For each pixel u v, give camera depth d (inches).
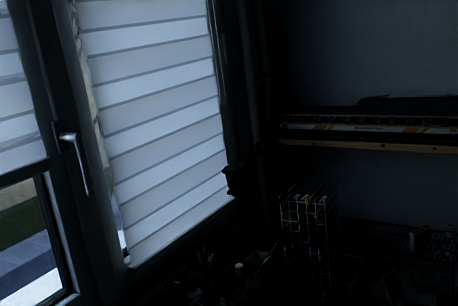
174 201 48.12
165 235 46.92
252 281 50.23
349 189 64.98
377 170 61.75
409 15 53.55
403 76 56.07
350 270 62.64
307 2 59.83
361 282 54.48
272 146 55.42
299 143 59.62
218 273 48.44
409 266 62.86
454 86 53.26
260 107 64.39
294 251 51.30
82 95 38.78
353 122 56.82
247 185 62.80
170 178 47.02
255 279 50.70
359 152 62.38
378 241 56.78
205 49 50.50
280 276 63.54
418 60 54.54
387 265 62.99
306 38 61.46
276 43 64.14
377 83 58.09
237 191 50.07
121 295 44.93
